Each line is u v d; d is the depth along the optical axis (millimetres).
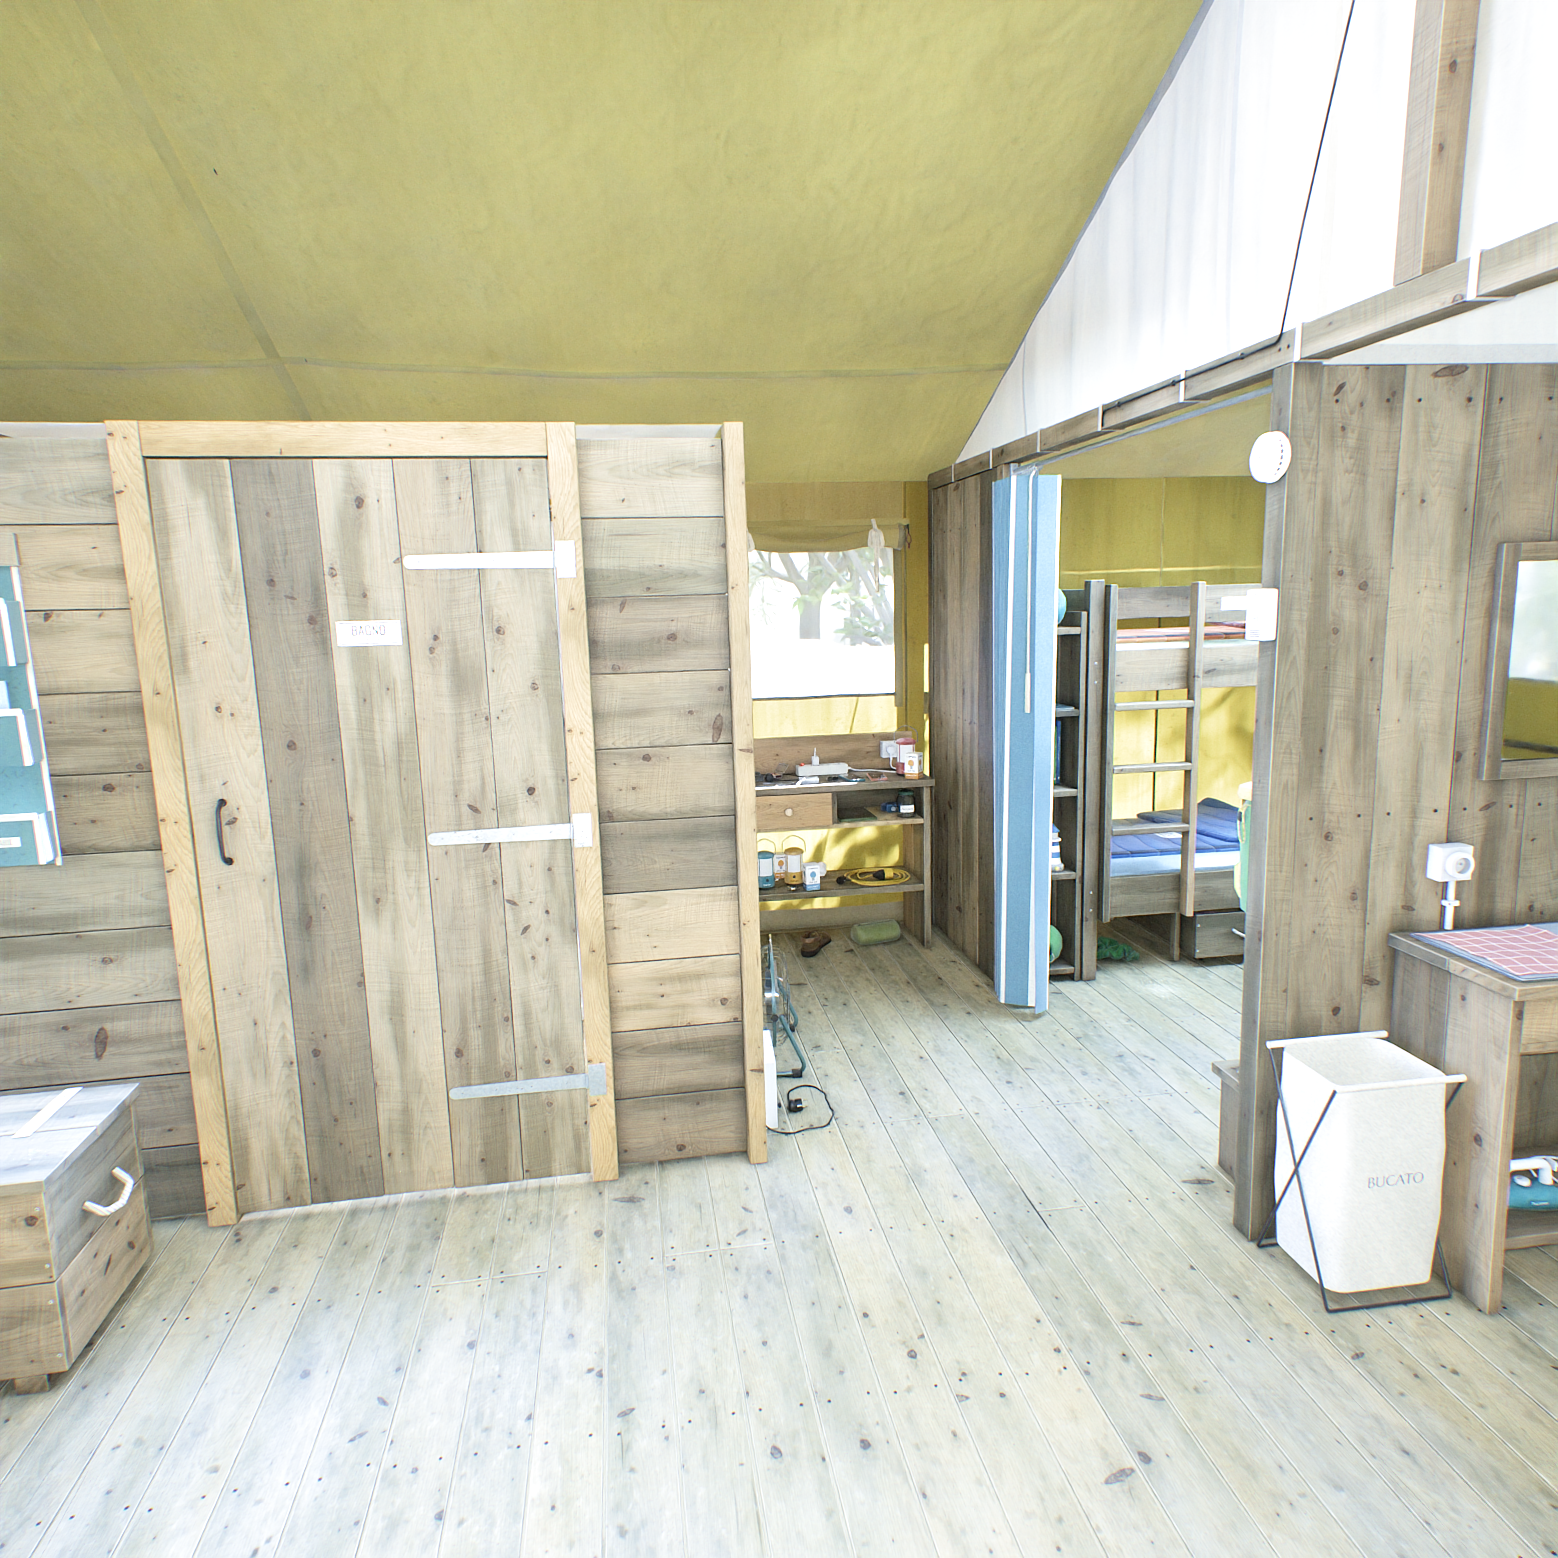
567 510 2655
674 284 3439
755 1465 1994
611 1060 2907
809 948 4775
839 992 4303
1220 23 2609
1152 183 2975
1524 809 2547
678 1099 3009
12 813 2558
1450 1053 2400
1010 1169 2962
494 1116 2883
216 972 2705
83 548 2546
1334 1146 2321
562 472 2639
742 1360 2257
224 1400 2198
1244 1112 2601
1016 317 3807
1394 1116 2312
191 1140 2813
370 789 2691
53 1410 2199
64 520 2530
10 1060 2709
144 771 2658
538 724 2731
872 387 4113
